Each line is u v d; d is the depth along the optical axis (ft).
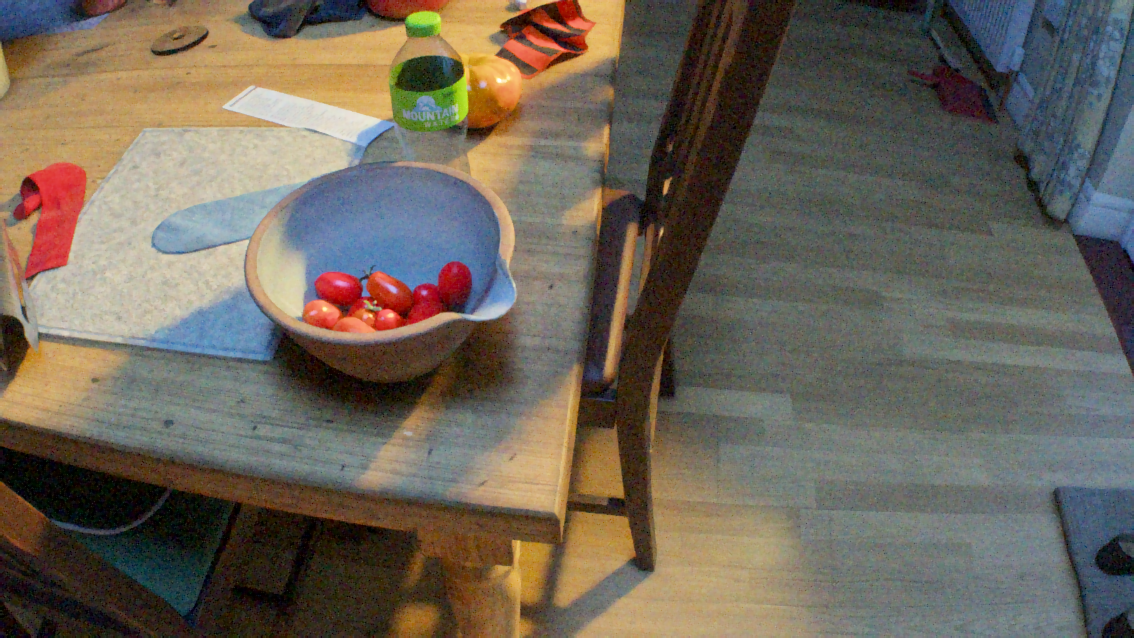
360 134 2.796
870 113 7.669
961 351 5.440
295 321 1.725
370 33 3.397
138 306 2.204
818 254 6.142
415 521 1.873
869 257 6.132
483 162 2.701
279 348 2.119
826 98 7.826
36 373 2.028
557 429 1.953
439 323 1.728
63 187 2.624
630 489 3.724
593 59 3.213
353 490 1.825
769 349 5.455
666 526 4.515
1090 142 5.722
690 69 3.513
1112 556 3.951
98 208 2.536
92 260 2.346
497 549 2.237
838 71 8.259
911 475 4.715
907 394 5.171
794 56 8.443
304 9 3.405
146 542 2.670
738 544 4.423
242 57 3.287
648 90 7.784
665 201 3.411
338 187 2.107
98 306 2.202
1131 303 5.797
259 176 2.636
